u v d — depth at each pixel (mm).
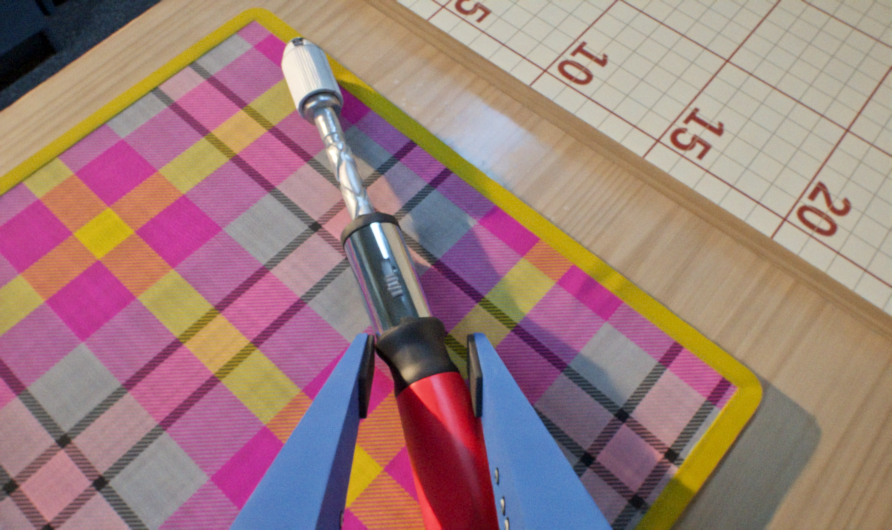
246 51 263
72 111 254
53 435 197
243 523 103
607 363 212
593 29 264
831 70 259
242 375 207
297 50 243
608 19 266
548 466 121
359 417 173
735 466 204
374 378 207
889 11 274
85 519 187
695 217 242
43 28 1344
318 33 275
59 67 1386
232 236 227
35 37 1374
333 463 123
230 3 281
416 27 271
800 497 201
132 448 196
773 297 229
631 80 253
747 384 210
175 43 270
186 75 257
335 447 128
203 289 219
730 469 204
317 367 208
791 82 255
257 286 220
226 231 228
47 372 205
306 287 220
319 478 116
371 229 206
